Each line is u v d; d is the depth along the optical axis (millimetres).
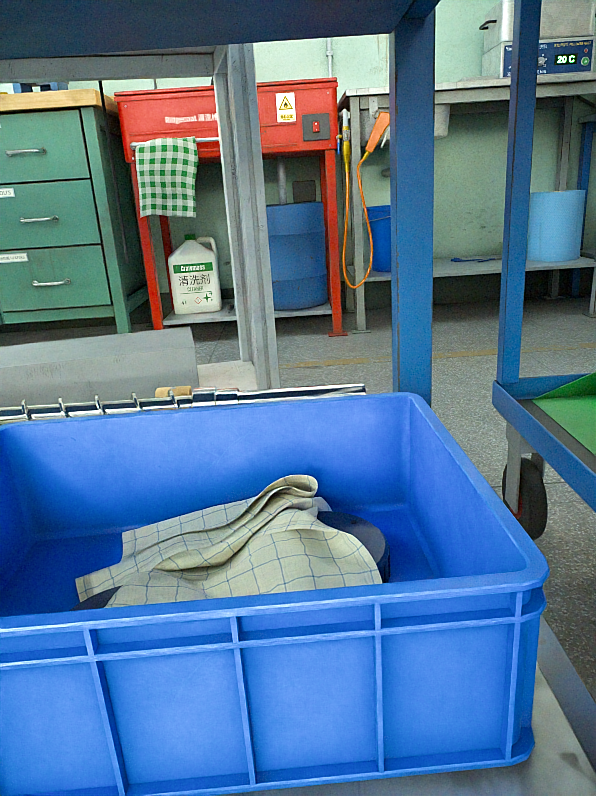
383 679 322
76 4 559
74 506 588
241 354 1414
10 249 2184
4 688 310
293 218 2148
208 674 314
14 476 569
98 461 574
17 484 572
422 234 807
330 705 326
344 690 323
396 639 314
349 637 302
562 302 2541
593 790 330
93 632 298
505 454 1198
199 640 302
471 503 402
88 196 1963
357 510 604
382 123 1972
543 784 335
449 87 1980
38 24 613
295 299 2242
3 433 553
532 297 2679
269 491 585
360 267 2184
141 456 575
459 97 2013
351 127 2030
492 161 2489
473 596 307
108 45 715
